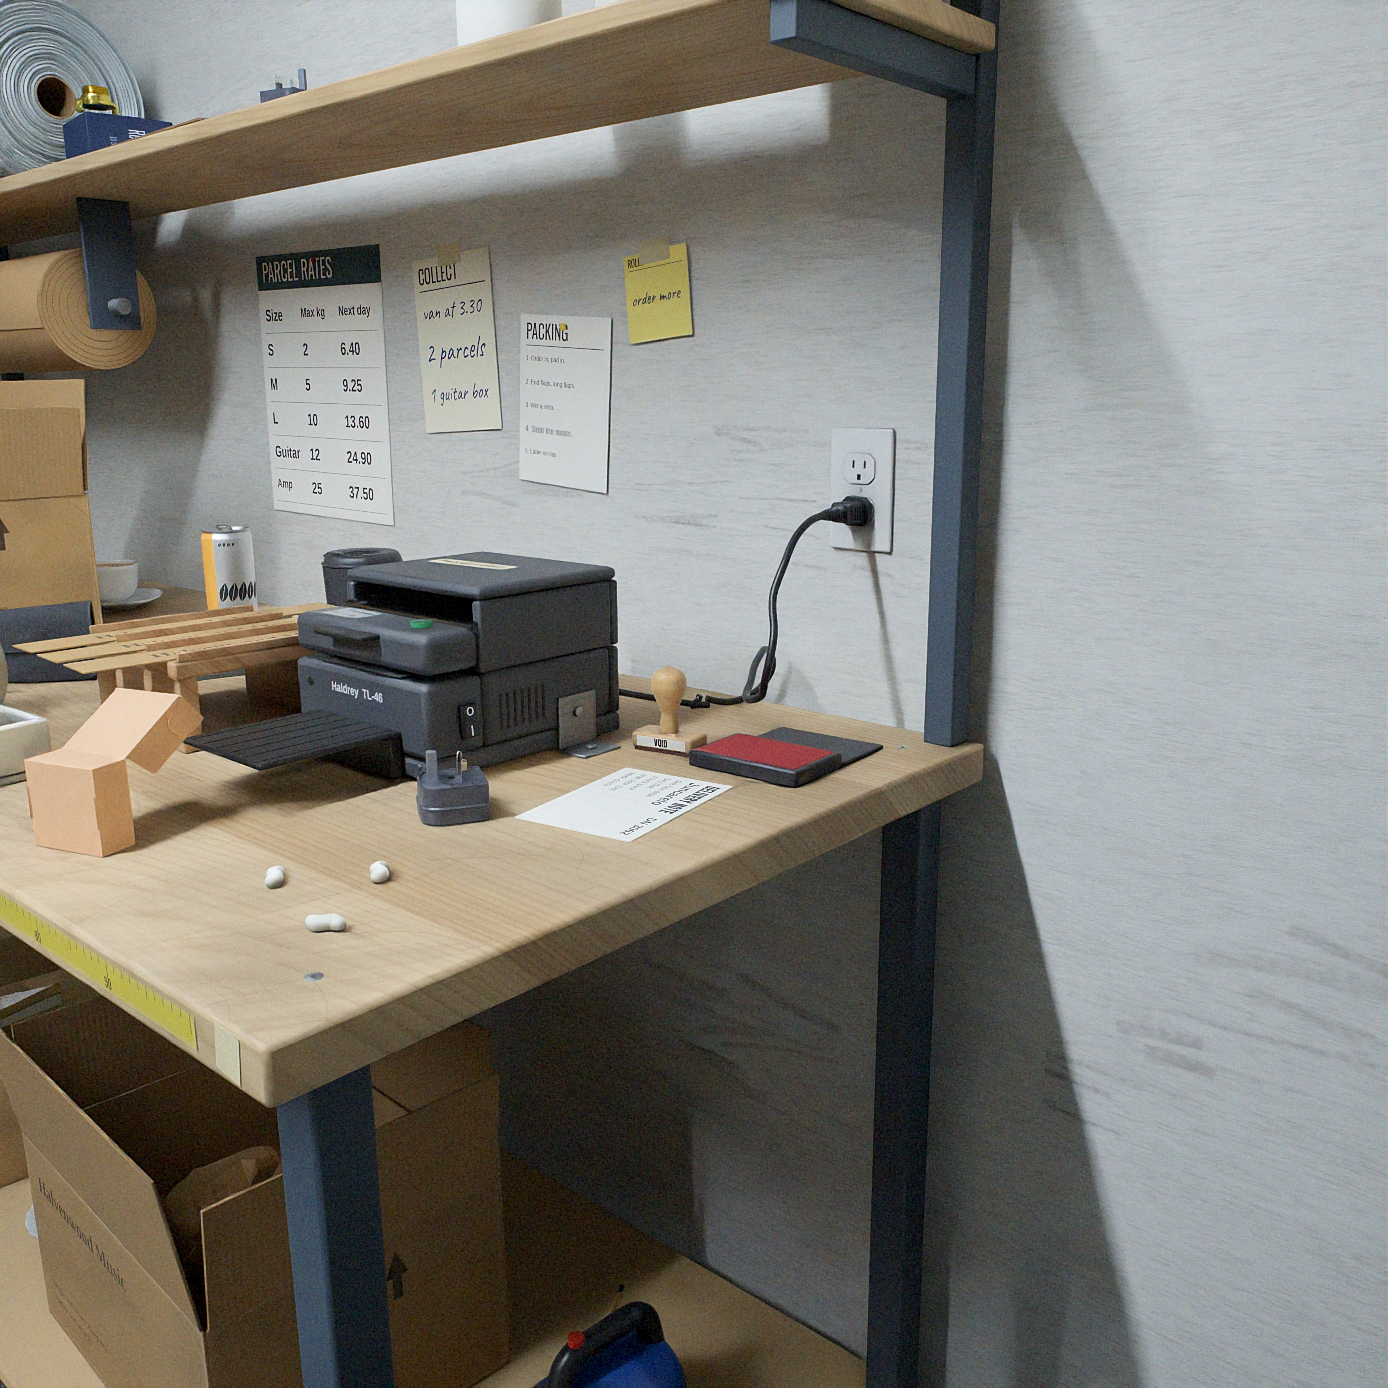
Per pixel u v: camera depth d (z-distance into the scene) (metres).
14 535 1.549
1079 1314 1.211
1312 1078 1.022
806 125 1.174
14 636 1.388
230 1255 1.083
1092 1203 1.179
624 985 1.566
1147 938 1.095
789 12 0.837
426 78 1.070
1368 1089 0.994
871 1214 1.263
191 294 1.951
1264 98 0.916
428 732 1.018
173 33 1.854
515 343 1.488
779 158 1.200
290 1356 1.154
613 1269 1.504
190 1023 0.674
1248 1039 1.052
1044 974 1.169
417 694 1.015
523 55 0.994
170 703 0.929
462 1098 1.235
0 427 1.506
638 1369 1.216
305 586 1.884
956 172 1.031
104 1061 1.439
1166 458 1.010
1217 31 0.929
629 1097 1.599
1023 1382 1.270
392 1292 1.228
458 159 1.496
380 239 1.620
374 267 1.635
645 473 1.388
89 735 0.921
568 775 1.062
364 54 1.575
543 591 1.090
